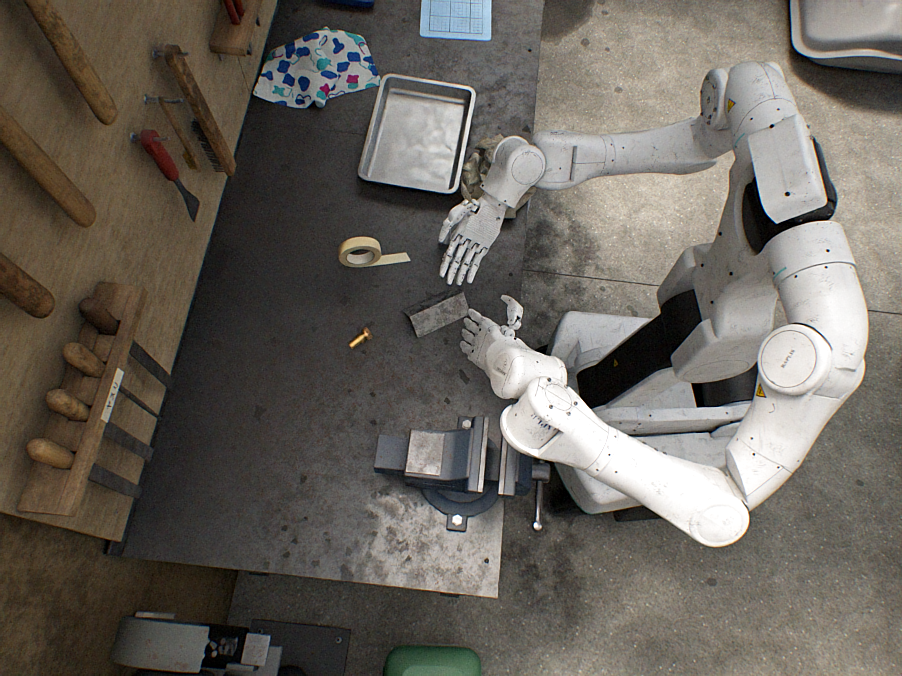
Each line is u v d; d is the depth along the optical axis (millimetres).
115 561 1177
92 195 891
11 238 743
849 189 2605
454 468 1112
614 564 2019
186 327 1317
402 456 1151
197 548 1170
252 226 1423
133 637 899
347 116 1548
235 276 1375
